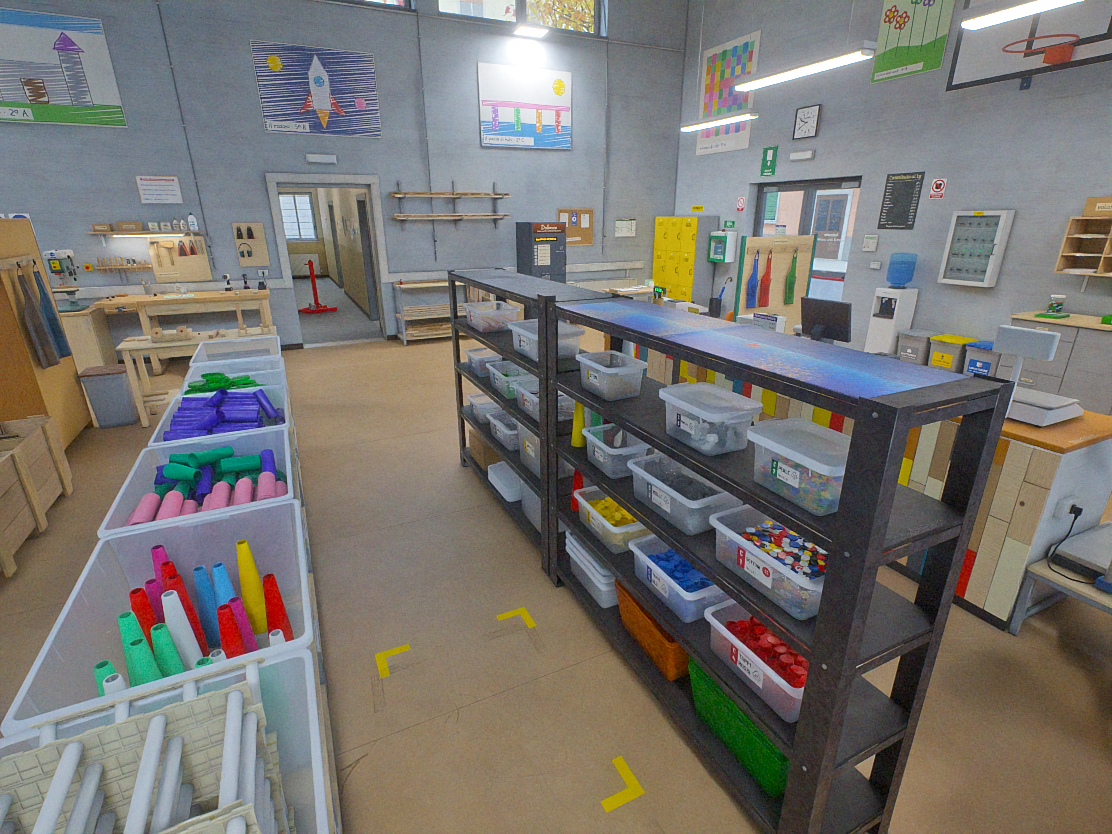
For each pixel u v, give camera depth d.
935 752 2.005
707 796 1.856
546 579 2.956
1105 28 4.351
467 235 8.678
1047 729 2.093
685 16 9.128
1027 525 2.410
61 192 6.522
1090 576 2.346
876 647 1.386
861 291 7.121
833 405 1.220
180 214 7.057
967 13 3.318
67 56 6.204
